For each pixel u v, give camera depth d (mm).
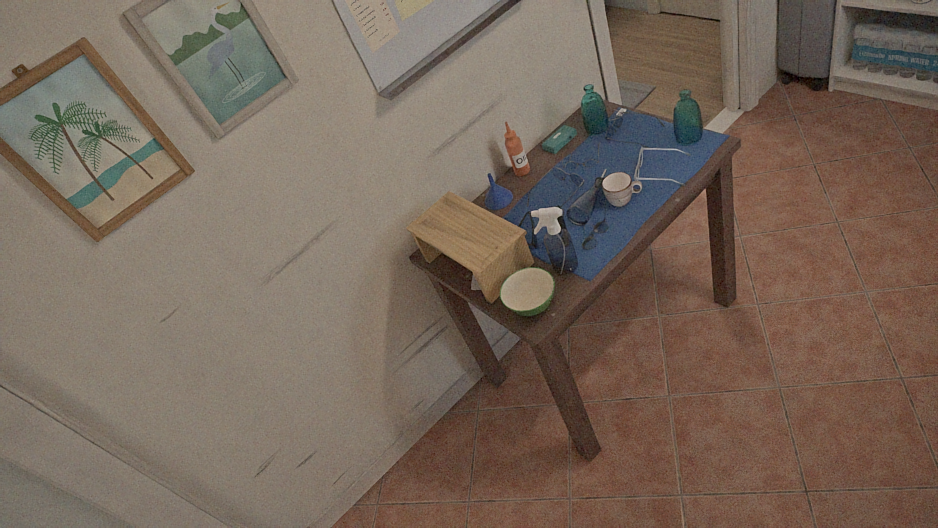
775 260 2438
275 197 1631
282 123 1561
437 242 1763
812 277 2337
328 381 2014
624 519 1985
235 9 1376
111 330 1498
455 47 1729
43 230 1320
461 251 1706
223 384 1763
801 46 2862
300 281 1788
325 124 1638
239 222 1595
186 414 1726
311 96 1581
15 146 1221
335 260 1837
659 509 1971
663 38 3710
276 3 1435
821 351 2138
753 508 1885
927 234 2299
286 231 1693
